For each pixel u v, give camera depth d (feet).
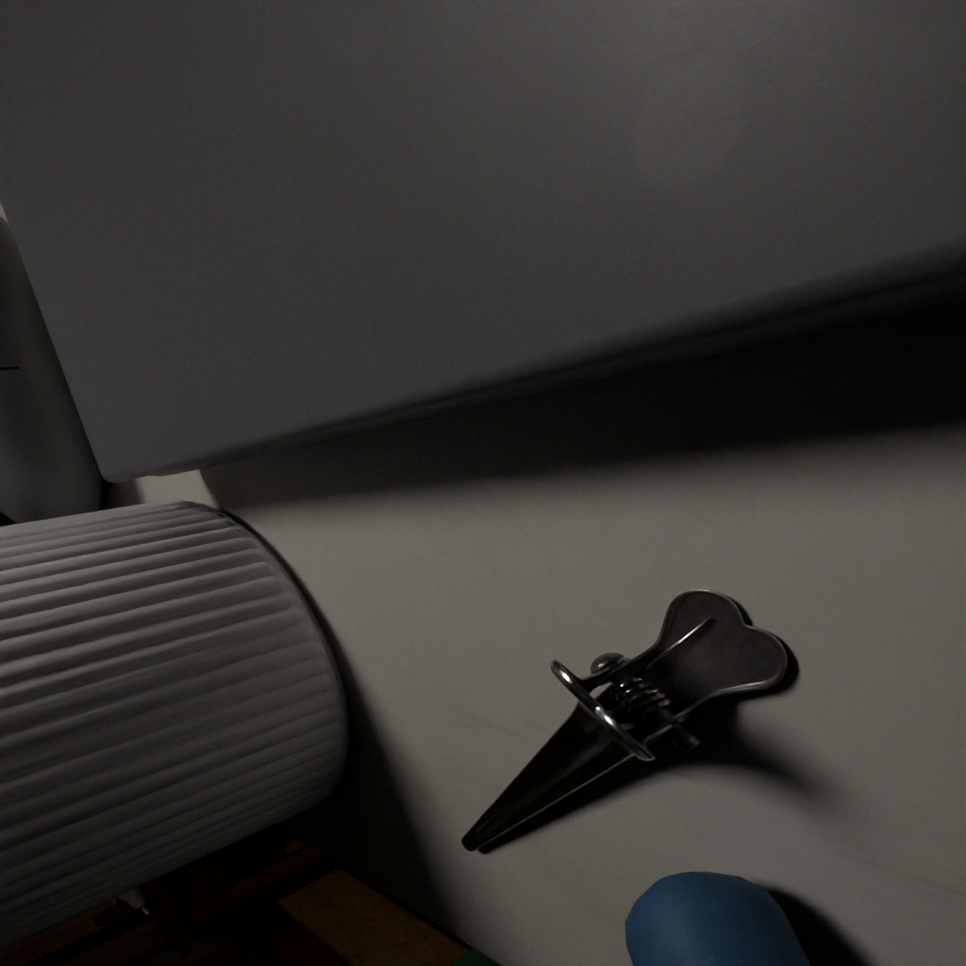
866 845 0.297
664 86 0.177
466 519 0.402
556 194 0.207
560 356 0.227
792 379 0.253
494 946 0.552
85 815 0.457
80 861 0.468
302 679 0.540
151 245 0.388
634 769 0.377
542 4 0.191
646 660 0.334
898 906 0.296
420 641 0.477
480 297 0.240
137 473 0.528
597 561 0.345
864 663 0.271
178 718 0.485
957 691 0.251
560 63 0.193
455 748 0.492
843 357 0.240
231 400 0.385
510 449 0.360
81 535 0.531
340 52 0.246
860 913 0.310
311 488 0.506
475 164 0.223
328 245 0.286
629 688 0.319
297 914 5.149
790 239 0.169
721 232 0.179
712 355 0.246
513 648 0.412
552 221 0.211
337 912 5.114
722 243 0.180
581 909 0.454
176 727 0.484
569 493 0.343
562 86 0.195
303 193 0.285
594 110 0.191
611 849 0.413
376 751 0.577
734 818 0.341
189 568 0.526
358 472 0.459
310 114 0.267
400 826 0.593
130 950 5.715
